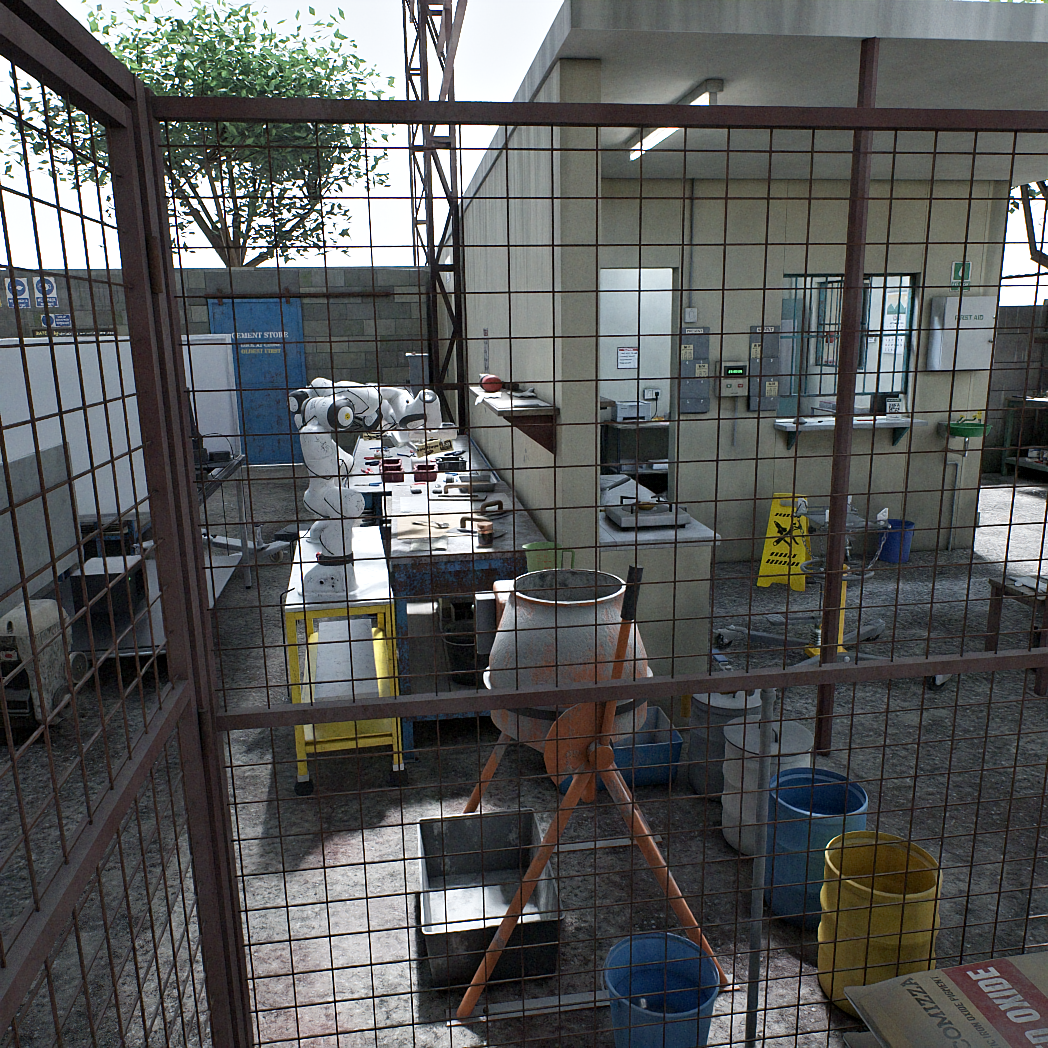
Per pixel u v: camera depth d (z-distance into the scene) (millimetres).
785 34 2786
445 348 10630
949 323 5839
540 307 3613
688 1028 1863
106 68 1094
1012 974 1654
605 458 8888
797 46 2907
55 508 955
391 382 10974
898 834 2880
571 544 3379
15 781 794
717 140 4391
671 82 3315
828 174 5481
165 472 1295
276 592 5657
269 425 10850
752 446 6005
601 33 2741
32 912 814
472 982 2128
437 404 3330
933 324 5953
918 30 2841
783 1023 2114
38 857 2840
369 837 2917
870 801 3080
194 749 1397
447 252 9371
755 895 1908
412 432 3497
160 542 1301
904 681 4092
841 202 5717
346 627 4030
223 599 5531
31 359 3726
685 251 5643
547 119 1372
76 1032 2126
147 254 1262
